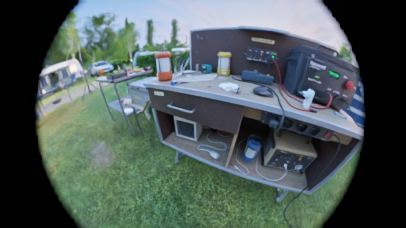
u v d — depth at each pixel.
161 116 0.683
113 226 0.378
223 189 0.697
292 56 0.414
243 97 0.341
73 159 0.719
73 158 0.736
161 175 0.787
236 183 0.741
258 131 0.838
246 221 0.485
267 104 0.297
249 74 0.541
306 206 0.452
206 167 0.882
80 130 1.161
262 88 0.355
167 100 0.504
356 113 1.118
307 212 0.409
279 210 0.499
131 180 0.715
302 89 0.335
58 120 1.281
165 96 0.498
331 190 0.457
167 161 0.920
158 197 0.632
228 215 0.529
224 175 0.803
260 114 0.380
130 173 0.770
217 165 0.587
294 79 0.383
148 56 3.932
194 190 0.701
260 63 0.603
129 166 0.823
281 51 0.502
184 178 0.784
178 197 0.642
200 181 0.767
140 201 0.572
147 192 0.653
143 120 1.493
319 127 0.243
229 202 0.610
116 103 1.337
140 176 0.759
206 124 0.459
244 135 0.812
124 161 0.854
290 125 0.307
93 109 1.774
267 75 0.510
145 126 1.363
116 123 1.377
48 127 1.065
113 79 0.810
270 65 0.577
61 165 0.599
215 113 0.410
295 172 0.483
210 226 0.475
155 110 0.619
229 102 0.362
